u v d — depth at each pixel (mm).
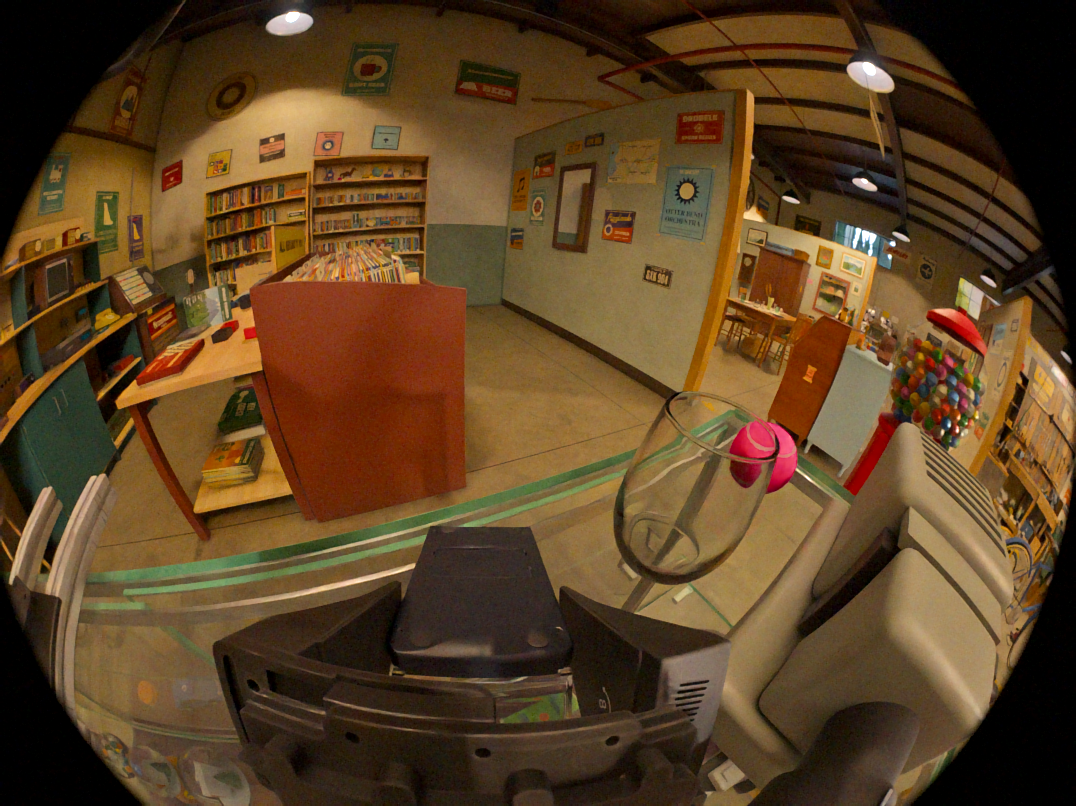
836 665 52
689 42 2036
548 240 3551
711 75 2723
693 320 2224
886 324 4665
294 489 1149
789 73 1712
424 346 1126
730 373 3433
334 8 1216
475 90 2905
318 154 2568
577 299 3360
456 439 1405
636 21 1912
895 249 3322
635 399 2560
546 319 3947
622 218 2537
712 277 1984
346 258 1446
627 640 69
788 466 224
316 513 1224
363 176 2817
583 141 2603
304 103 2059
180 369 713
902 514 76
